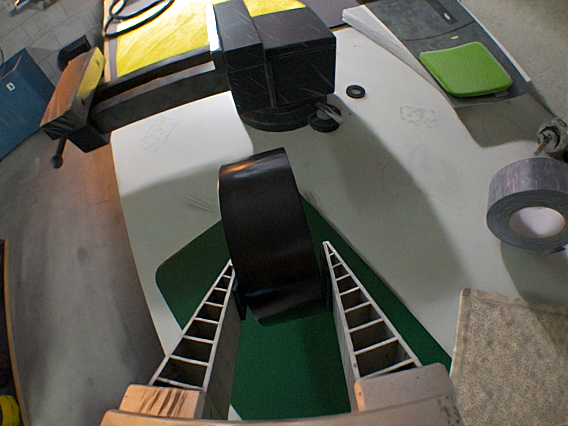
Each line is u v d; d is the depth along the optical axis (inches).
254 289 4.63
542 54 11.32
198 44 17.67
